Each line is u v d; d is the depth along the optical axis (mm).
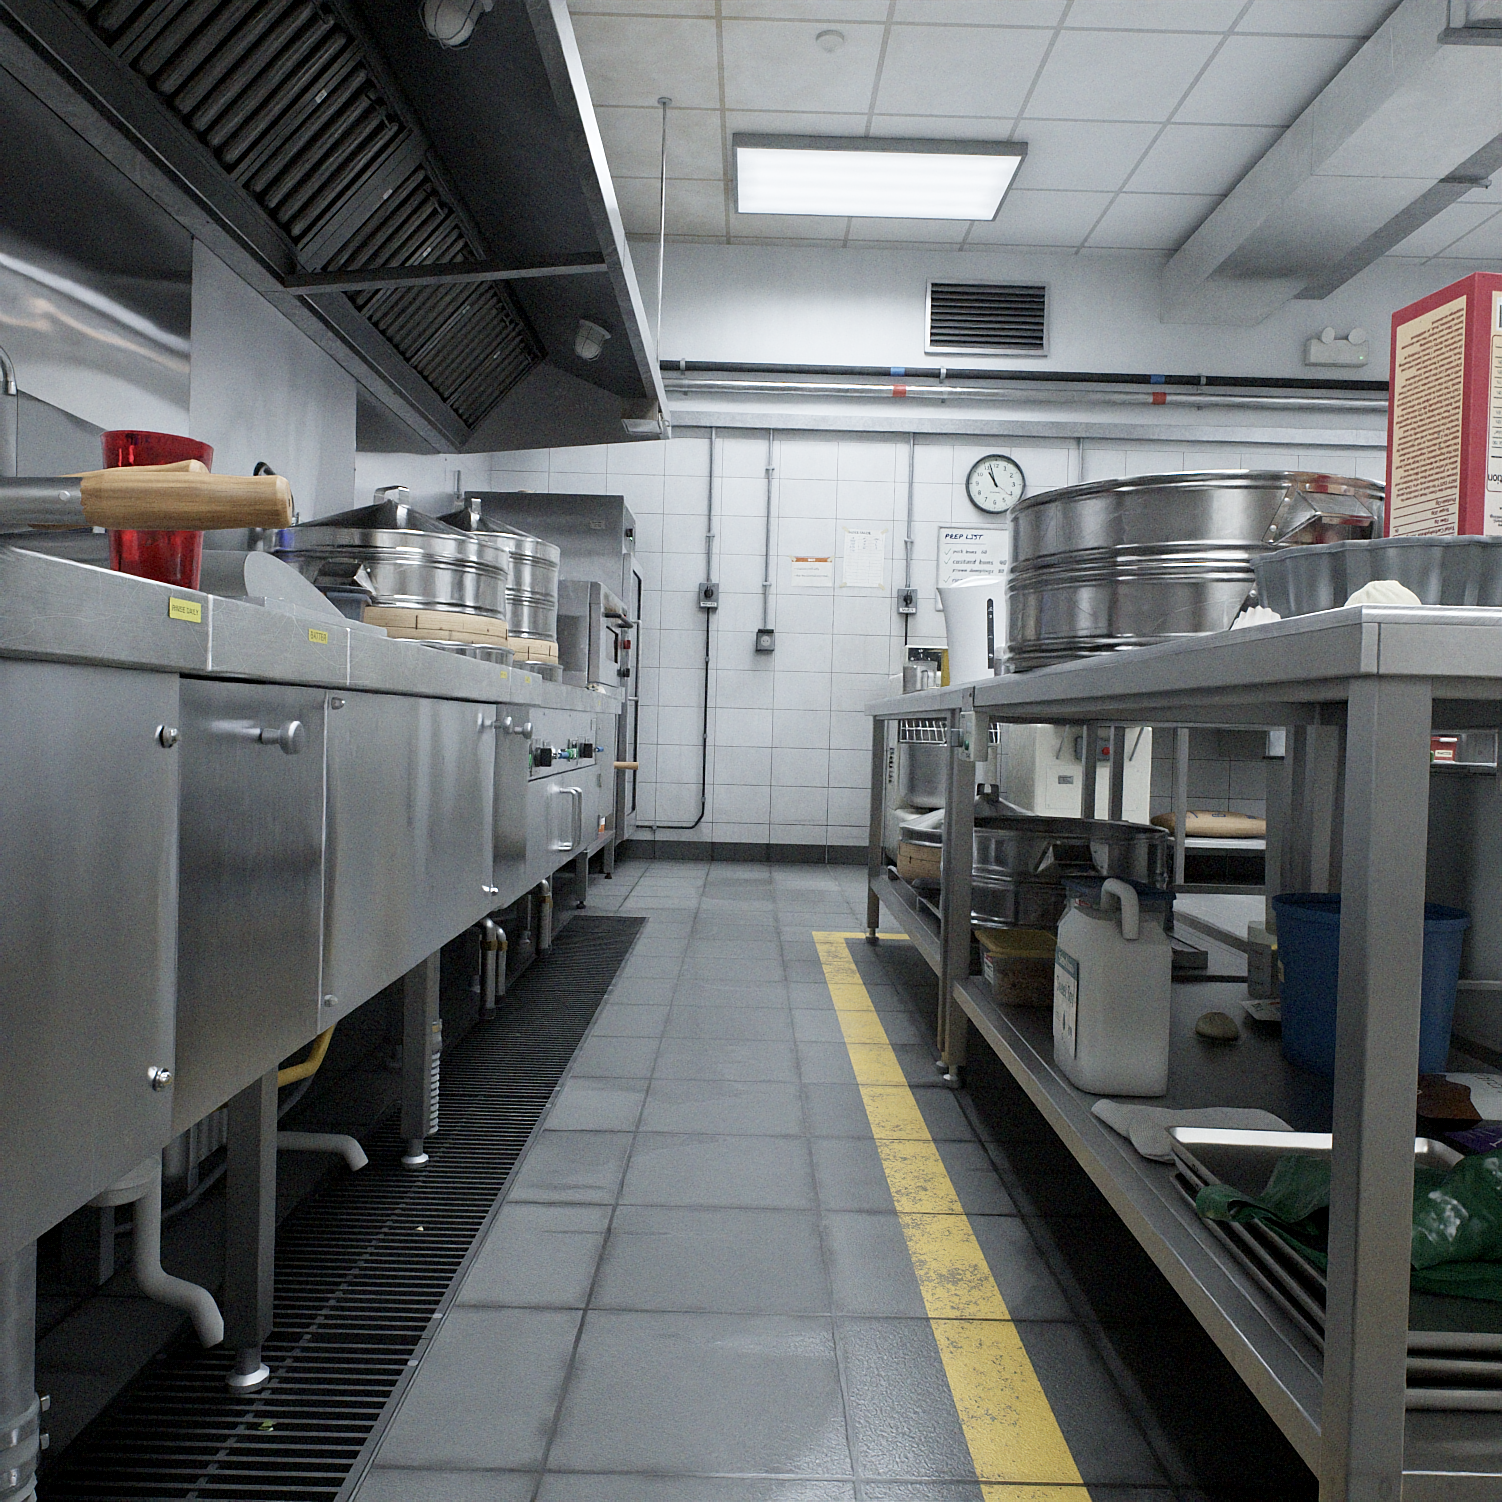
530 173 2972
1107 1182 1291
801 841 5981
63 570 681
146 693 819
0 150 2055
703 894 4776
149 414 2583
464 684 1643
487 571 2491
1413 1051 760
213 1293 1395
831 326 5935
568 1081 2252
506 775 2043
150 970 833
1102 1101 1468
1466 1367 839
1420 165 4243
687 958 3464
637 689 5322
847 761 5974
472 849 1803
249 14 2362
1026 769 5503
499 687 1872
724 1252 1541
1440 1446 800
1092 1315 1401
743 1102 2156
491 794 1930
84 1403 1167
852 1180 1799
